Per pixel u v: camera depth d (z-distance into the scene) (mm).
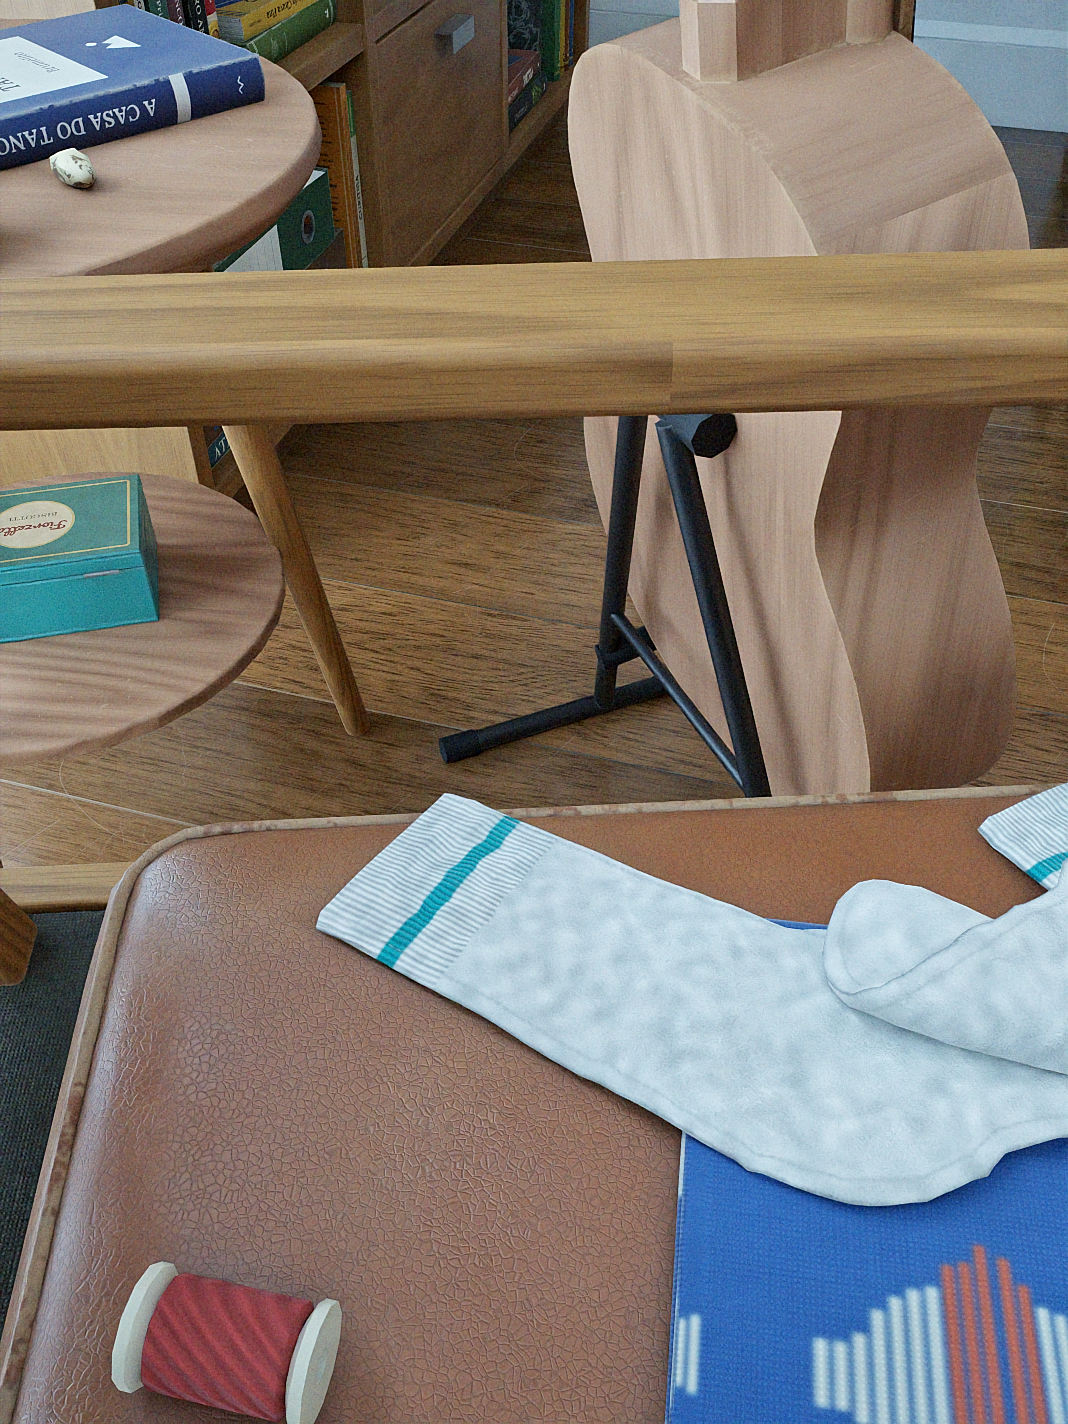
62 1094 374
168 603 854
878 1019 355
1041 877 404
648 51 581
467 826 419
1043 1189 326
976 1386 291
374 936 381
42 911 539
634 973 371
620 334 356
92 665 806
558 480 1353
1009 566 1242
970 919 359
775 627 721
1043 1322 302
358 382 355
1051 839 417
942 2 2105
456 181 1640
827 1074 343
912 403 371
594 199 705
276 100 690
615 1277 318
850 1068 344
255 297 373
